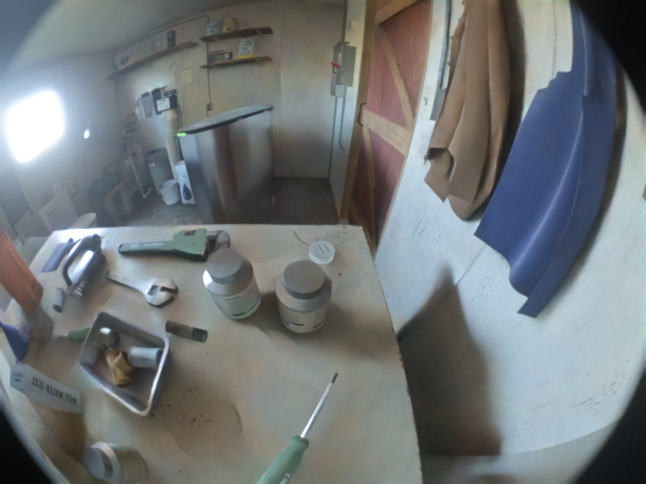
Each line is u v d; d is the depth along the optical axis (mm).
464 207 375
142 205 2081
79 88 717
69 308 218
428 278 573
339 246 438
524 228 228
